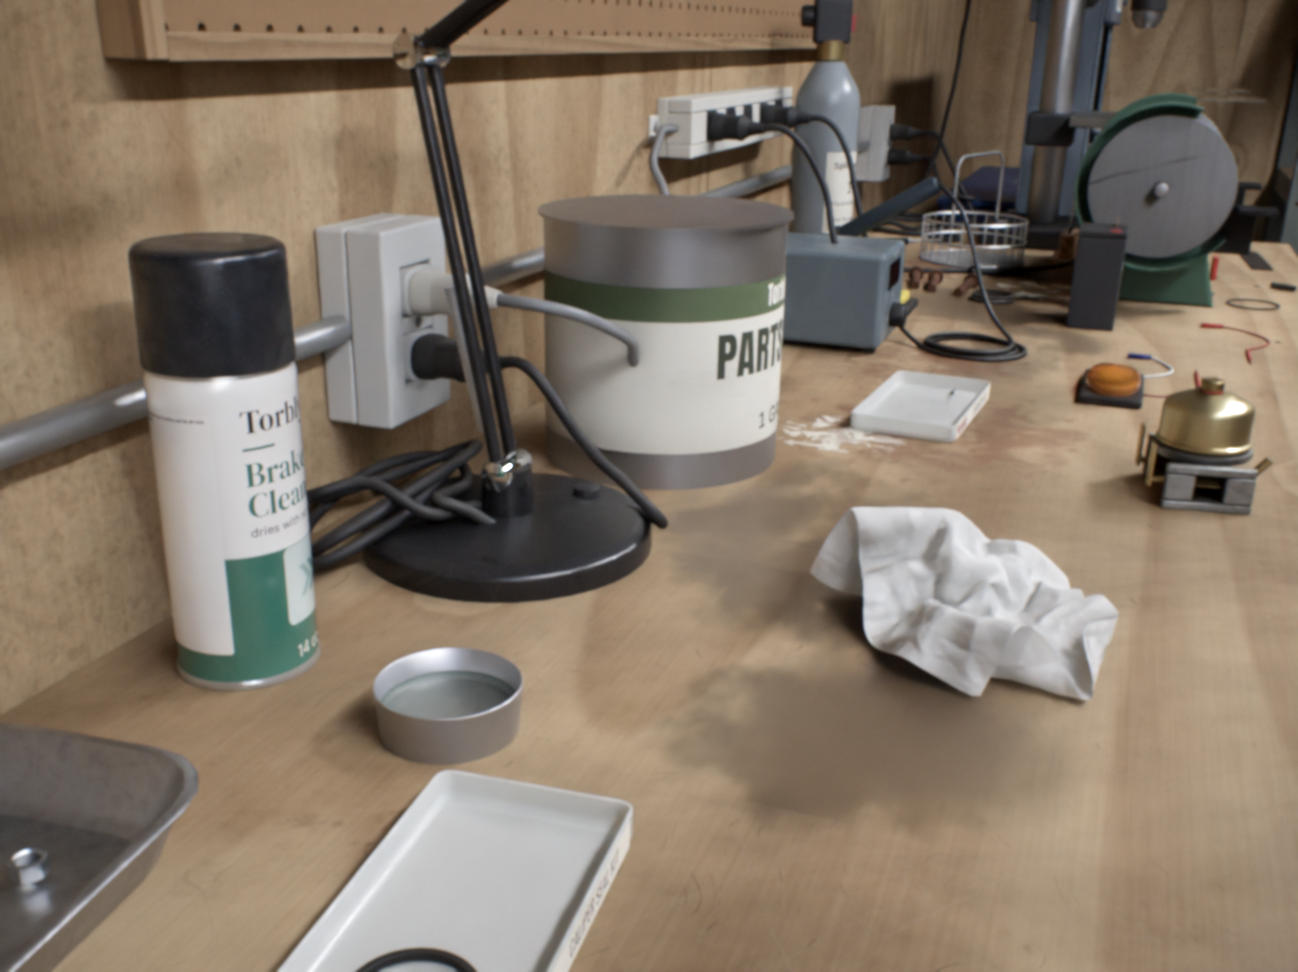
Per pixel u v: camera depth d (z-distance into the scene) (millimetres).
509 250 957
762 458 874
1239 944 428
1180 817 497
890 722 559
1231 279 1619
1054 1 1781
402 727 519
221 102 639
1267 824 493
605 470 724
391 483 843
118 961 411
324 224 734
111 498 605
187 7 575
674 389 818
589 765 524
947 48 2812
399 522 713
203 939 421
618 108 1117
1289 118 3029
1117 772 526
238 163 657
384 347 732
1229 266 1712
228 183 652
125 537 617
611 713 564
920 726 557
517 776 515
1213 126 1578
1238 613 674
